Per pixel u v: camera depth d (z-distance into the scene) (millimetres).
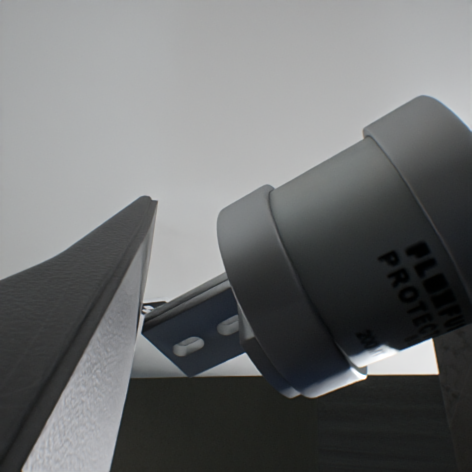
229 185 260
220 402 1370
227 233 52
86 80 200
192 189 268
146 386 1058
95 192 281
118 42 181
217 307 60
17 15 175
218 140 227
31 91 210
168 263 365
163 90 201
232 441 1401
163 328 61
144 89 202
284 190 54
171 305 63
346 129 212
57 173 267
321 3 159
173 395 1151
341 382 51
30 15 174
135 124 222
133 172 258
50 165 260
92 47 185
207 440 1268
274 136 220
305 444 2017
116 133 230
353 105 198
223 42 176
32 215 315
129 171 258
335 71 183
